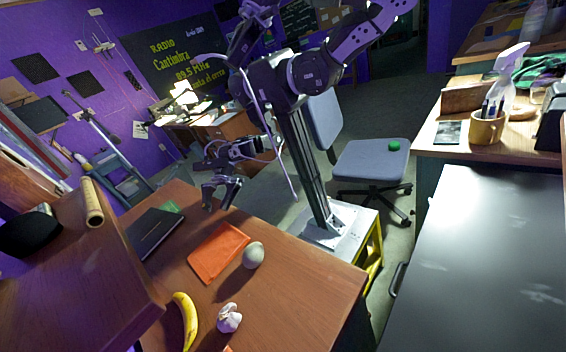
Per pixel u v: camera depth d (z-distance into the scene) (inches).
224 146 27.37
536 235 18.24
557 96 22.30
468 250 19.12
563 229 17.92
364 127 102.47
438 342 15.17
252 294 20.59
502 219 20.20
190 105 140.04
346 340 18.80
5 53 98.79
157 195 46.39
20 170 20.88
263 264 22.87
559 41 34.20
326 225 37.74
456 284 17.46
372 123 102.87
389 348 15.80
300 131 28.06
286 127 27.61
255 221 28.76
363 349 23.52
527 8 52.81
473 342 14.58
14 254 12.11
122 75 130.17
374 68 172.83
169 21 142.60
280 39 175.72
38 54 104.99
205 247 27.78
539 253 17.19
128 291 7.44
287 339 16.62
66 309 7.80
